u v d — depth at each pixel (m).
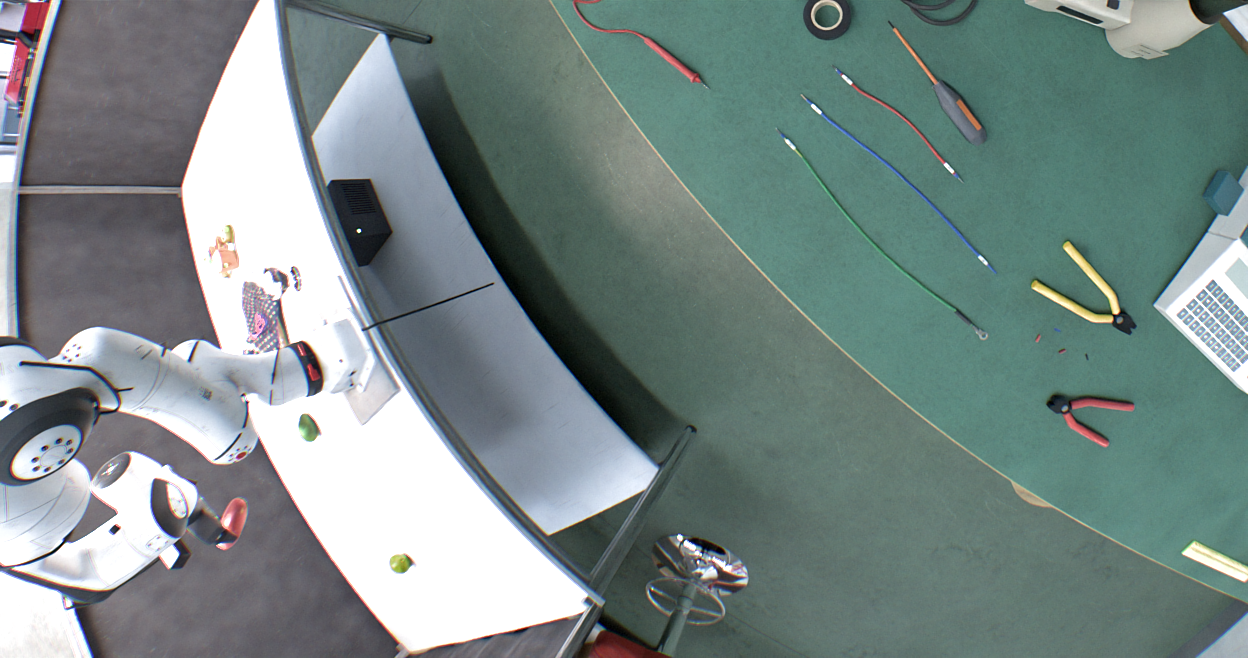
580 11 0.608
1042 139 0.547
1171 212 0.510
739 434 1.059
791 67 0.581
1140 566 0.770
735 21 0.599
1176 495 0.369
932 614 0.779
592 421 0.876
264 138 0.598
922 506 0.965
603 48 0.592
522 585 0.335
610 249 1.231
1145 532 0.351
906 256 0.514
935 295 0.496
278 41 0.673
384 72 1.162
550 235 1.238
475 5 1.462
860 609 0.801
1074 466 0.411
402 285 0.959
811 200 0.536
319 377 0.344
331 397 0.425
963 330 0.484
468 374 0.890
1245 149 0.526
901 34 0.589
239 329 0.425
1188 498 0.363
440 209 1.041
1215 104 0.547
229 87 0.634
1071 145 0.543
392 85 1.149
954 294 0.498
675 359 1.133
